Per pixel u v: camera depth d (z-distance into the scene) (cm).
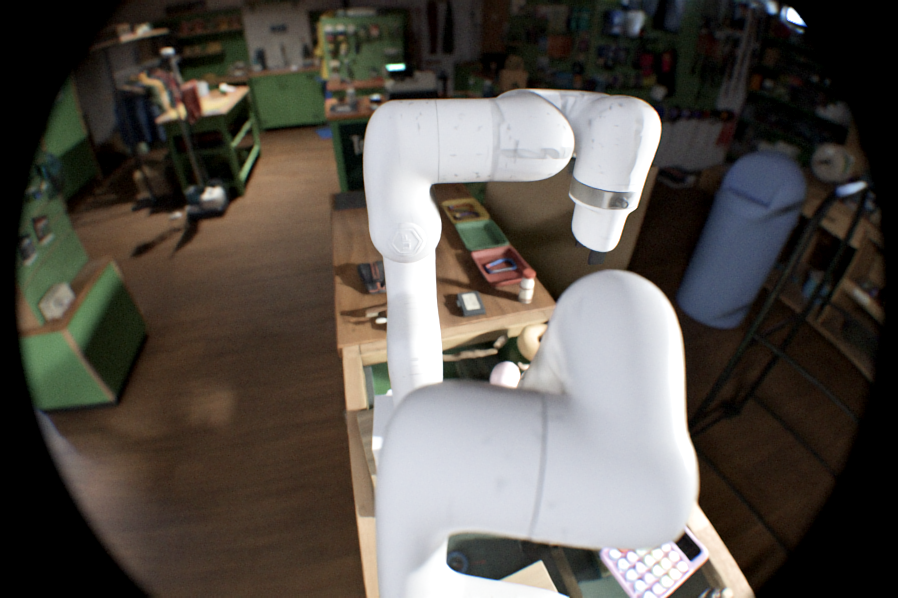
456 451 18.0
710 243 212.8
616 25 307.6
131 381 188.4
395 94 299.3
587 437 18.0
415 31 590.2
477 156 34.5
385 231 38.2
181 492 143.6
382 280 106.8
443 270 114.5
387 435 20.2
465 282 109.7
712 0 315.0
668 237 317.8
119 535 124.4
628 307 21.3
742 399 164.4
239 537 131.8
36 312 134.7
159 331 220.2
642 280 23.3
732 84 391.8
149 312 234.1
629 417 18.1
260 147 476.3
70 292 150.8
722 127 423.6
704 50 343.0
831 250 308.6
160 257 287.7
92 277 167.6
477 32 585.4
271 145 519.8
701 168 452.1
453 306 101.0
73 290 159.0
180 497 141.8
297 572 123.7
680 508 16.4
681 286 244.7
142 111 330.0
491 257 119.9
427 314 54.8
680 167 426.5
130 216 348.7
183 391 185.4
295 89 543.9
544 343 27.7
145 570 115.7
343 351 88.0
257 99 536.5
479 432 18.4
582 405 19.4
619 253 225.4
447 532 19.5
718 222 205.1
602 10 312.2
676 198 385.1
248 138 553.0
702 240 221.2
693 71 364.7
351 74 464.4
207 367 199.1
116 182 427.3
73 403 163.6
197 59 523.3
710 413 177.4
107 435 160.9
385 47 456.5
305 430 171.0
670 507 16.4
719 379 124.6
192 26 486.8
